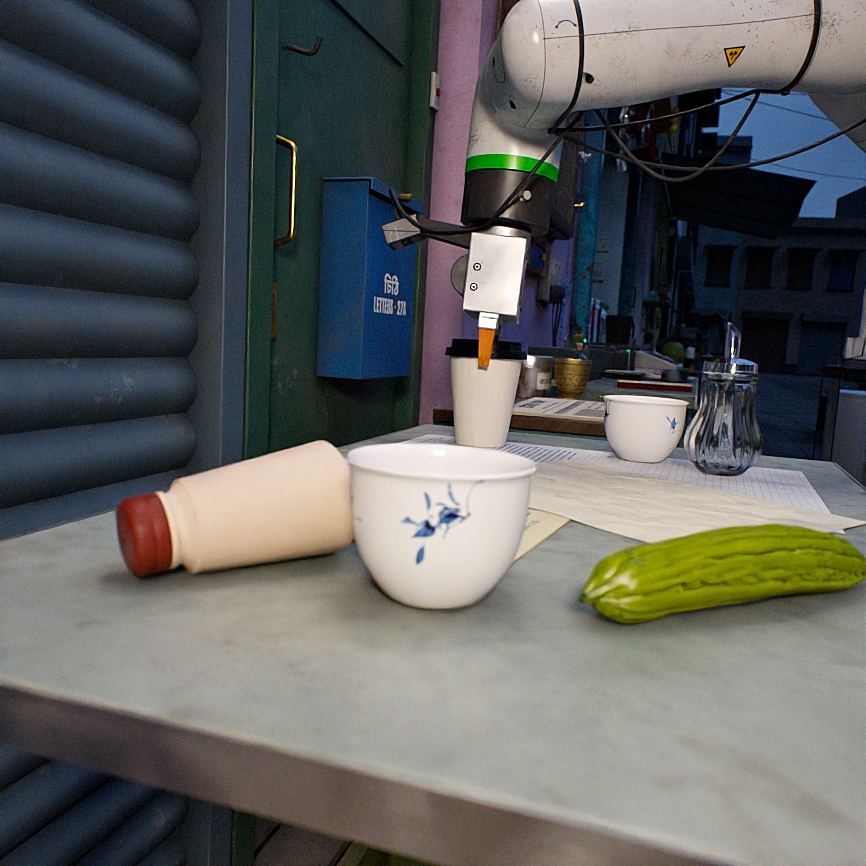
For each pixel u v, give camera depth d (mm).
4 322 752
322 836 1373
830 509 636
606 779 224
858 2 706
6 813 819
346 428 1500
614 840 200
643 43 696
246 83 1027
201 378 1043
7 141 745
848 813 215
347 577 392
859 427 4502
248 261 1066
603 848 201
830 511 628
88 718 252
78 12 813
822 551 390
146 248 938
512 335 2186
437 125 1698
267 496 382
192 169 1005
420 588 340
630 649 320
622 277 4811
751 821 209
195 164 1003
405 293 1498
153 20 915
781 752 245
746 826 206
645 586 338
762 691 288
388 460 397
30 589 352
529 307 2366
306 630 321
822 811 215
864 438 4488
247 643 304
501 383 859
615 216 4745
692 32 703
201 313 1033
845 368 2626
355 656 298
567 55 691
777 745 249
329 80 1313
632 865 199
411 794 217
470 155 851
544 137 825
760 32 714
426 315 1747
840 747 251
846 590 419
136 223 924
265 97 1063
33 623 314
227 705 255
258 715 249
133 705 252
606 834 200
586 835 202
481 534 333
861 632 356
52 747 258
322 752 230
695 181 7225
